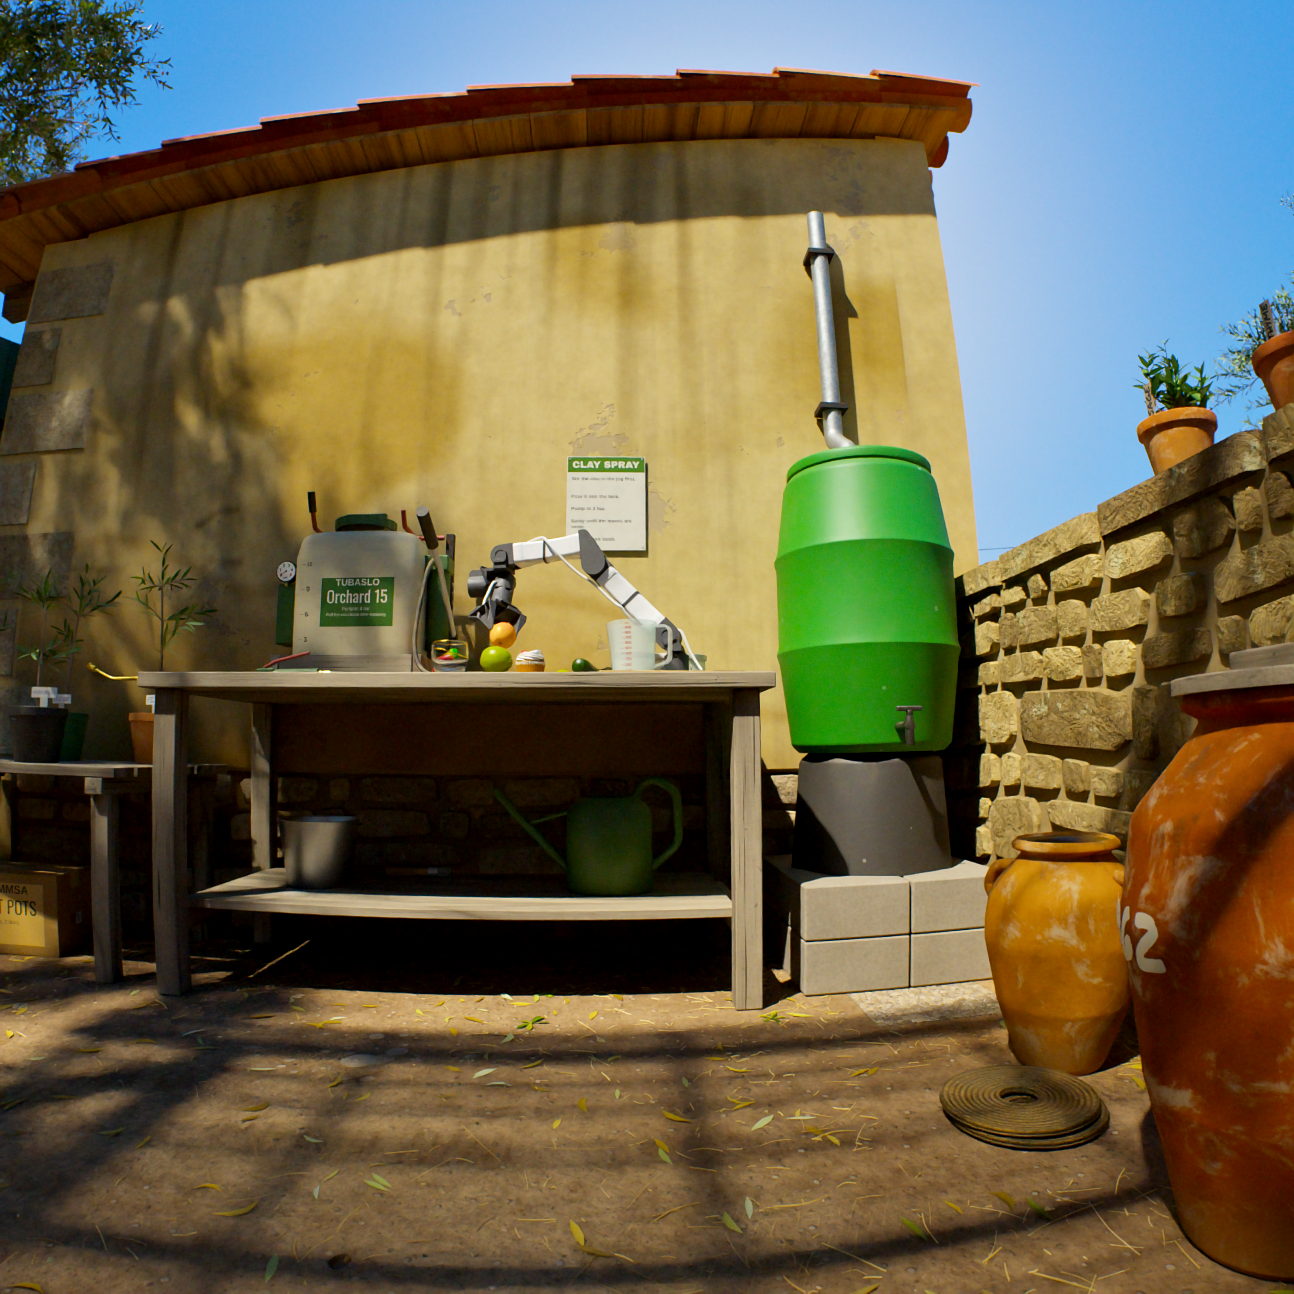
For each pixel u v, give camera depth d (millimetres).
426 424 2371
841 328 2503
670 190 2527
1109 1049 1154
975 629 2067
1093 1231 721
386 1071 1253
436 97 2349
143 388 2325
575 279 2462
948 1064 1259
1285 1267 557
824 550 1932
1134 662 1387
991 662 1977
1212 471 1119
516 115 2387
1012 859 1362
